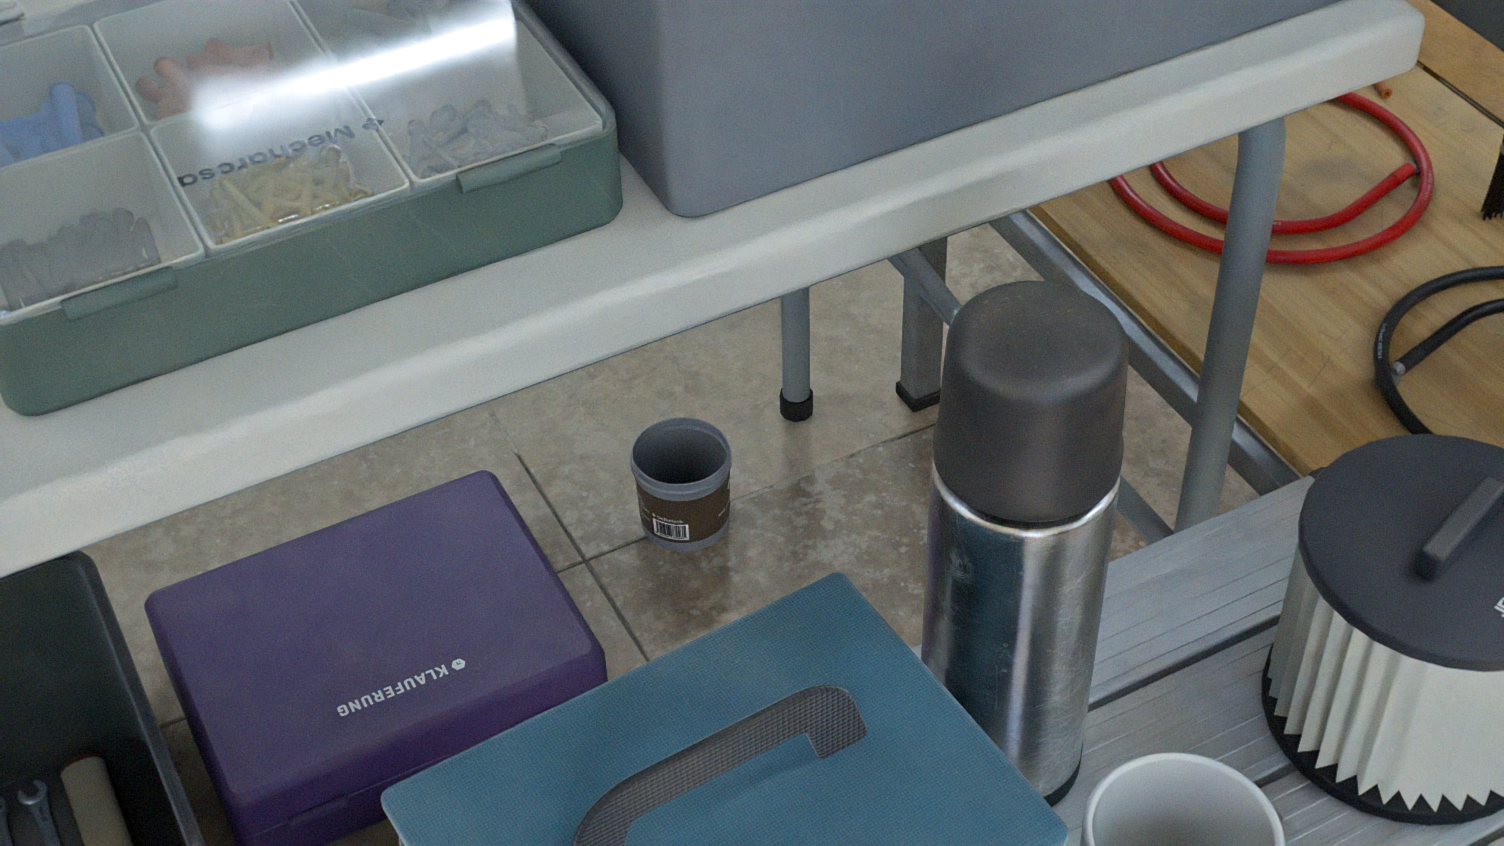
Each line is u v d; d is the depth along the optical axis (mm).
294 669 1526
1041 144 926
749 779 759
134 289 779
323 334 839
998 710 862
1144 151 957
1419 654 839
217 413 806
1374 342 1415
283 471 825
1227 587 1021
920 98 905
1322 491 903
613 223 889
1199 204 1531
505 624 1554
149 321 799
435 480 1794
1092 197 1555
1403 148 1593
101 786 1515
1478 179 1562
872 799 751
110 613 1395
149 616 1575
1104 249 1509
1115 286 1489
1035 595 811
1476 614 849
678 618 1670
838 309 1950
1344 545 879
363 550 1613
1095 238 1519
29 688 1504
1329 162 1581
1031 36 914
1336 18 995
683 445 1741
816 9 844
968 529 798
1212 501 1241
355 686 1513
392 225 828
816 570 1706
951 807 748
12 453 791
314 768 1460
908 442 1815
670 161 866
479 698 1502
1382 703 878
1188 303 1462
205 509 1774
